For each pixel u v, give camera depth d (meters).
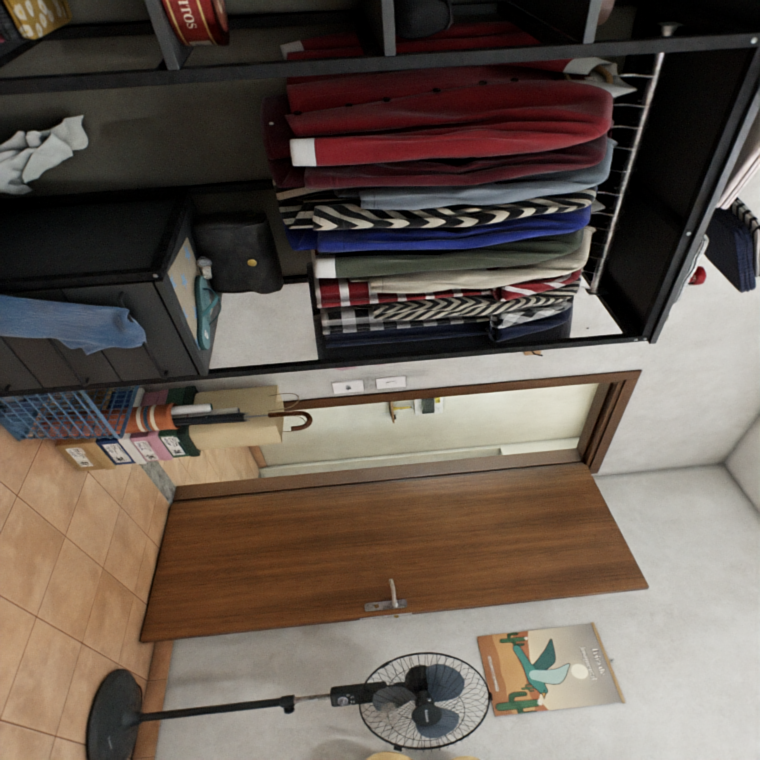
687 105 1.294
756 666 2.457
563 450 3.258
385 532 2.839
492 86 1.211
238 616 2.529
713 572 2.788
